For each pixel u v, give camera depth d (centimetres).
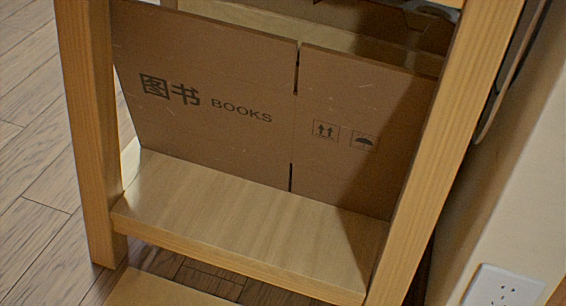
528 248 69.8
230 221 98.4
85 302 100.8
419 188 74.4
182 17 76.4
